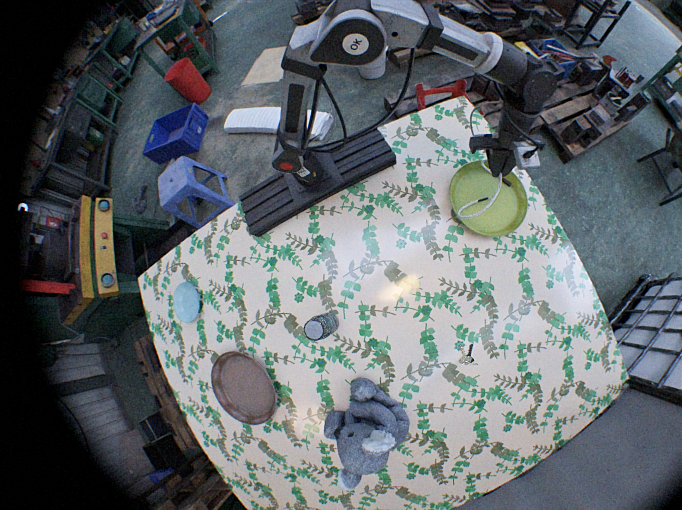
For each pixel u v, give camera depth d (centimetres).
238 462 40.4
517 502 31.7
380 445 28.5
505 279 52.4
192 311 49.9
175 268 53.0
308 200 52.1
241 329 49.7
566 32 192.5
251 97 175.4
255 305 51.2
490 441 43.3
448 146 60.2
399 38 19.8
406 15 17.2
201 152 163.3
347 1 16.9
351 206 56.5
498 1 146.4
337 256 53.9
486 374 47.5
